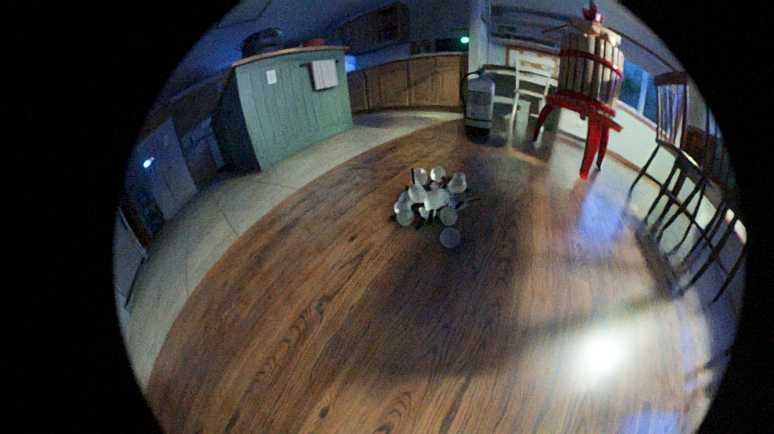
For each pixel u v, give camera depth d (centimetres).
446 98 199.1
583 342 23.0
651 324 21.3
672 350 15.0
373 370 22.5
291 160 98.7
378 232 41.2
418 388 21.1
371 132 124.7
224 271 33.7
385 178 60.2
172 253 42.1
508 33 112.8
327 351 23.8
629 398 13.8
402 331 26.6
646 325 21.6
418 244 38.5
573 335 24.1
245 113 60.4
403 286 31.8
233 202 66.8
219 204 71.4
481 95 87.0
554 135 164.0
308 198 55.0
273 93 70.1
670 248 38.1
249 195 68.0
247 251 38.8
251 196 66.3
